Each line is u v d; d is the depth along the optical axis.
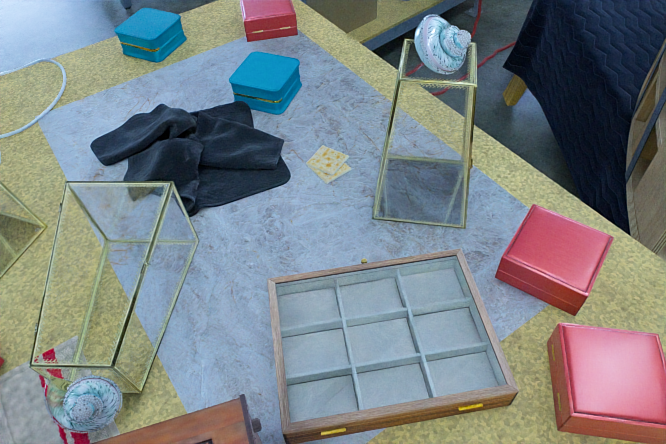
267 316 0.633
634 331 0.553
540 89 2.095
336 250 0.693
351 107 0.888
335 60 0.980
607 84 1.584
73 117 0.899
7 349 0.618
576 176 1.795
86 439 0.543
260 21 1.004
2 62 2.690
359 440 0.535
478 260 0.674
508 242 0.691
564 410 0.518
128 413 0.563
